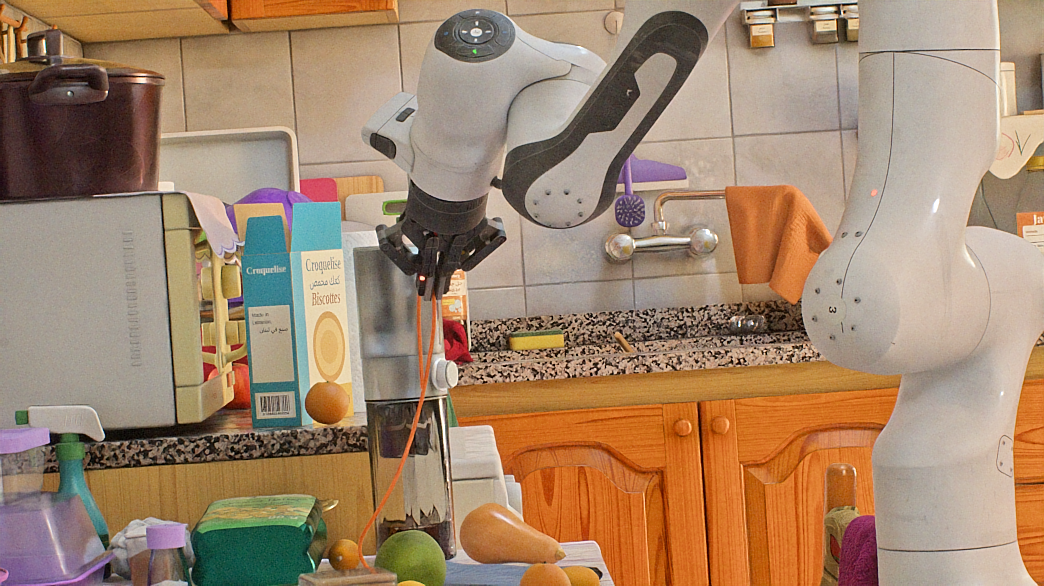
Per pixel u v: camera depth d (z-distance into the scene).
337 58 5.213
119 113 3.280
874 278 2.117
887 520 2.202
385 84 5.216
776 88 5.231
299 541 2.970
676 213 5.231
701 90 5.228
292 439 3.256
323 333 3.391
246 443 3.255
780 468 4.653
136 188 3.312
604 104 2.406
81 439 3.343
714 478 4.642
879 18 2.176
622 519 4.642
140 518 3.257
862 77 2.200
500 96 2.503
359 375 3.518
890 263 2.123
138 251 3.274
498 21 2.495
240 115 5.211
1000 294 2.196
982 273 2.185
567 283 5.231
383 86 5.216
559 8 5.220
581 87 2.505
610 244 5.106
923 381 2.245
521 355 5.130
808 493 4.648
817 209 5.237
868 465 4.649
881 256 2.126
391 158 2.606
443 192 2.583
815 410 4.644
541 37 5.220
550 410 4.652
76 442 3.173
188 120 5.210
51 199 3.275
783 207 5.086
